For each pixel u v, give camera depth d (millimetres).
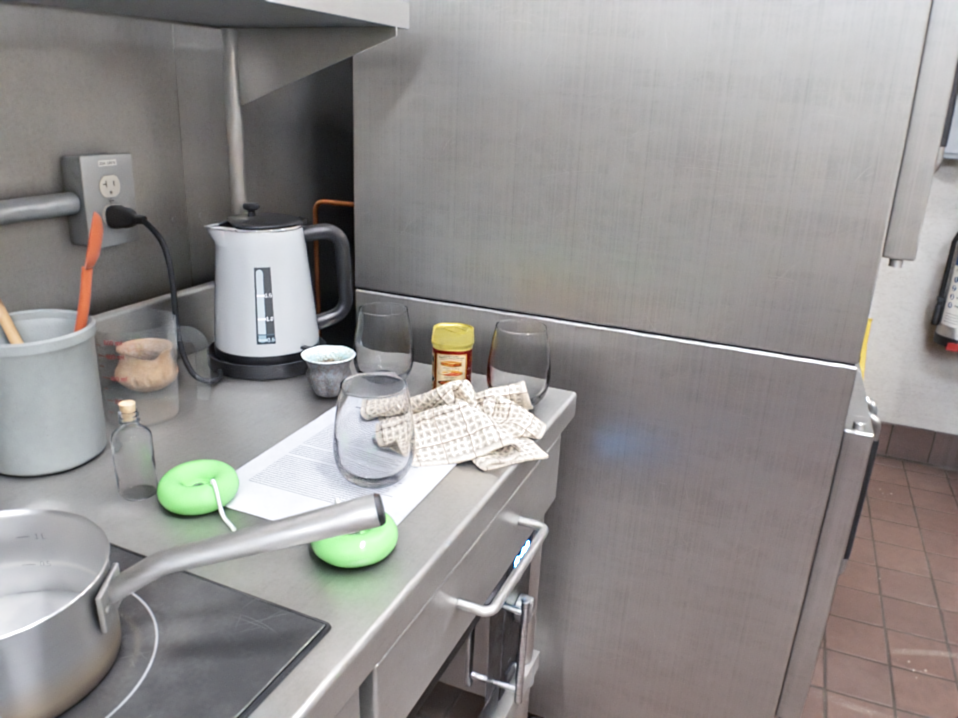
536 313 1185
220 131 1209
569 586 1316
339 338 1658
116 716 473
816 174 965
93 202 960
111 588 495
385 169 1215
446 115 1145
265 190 1340
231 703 490
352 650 552
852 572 2194
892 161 924
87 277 780
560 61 1053
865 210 954
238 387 1032
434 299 1255
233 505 735
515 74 1084
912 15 868
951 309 2571
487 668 1007
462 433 853
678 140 1021
